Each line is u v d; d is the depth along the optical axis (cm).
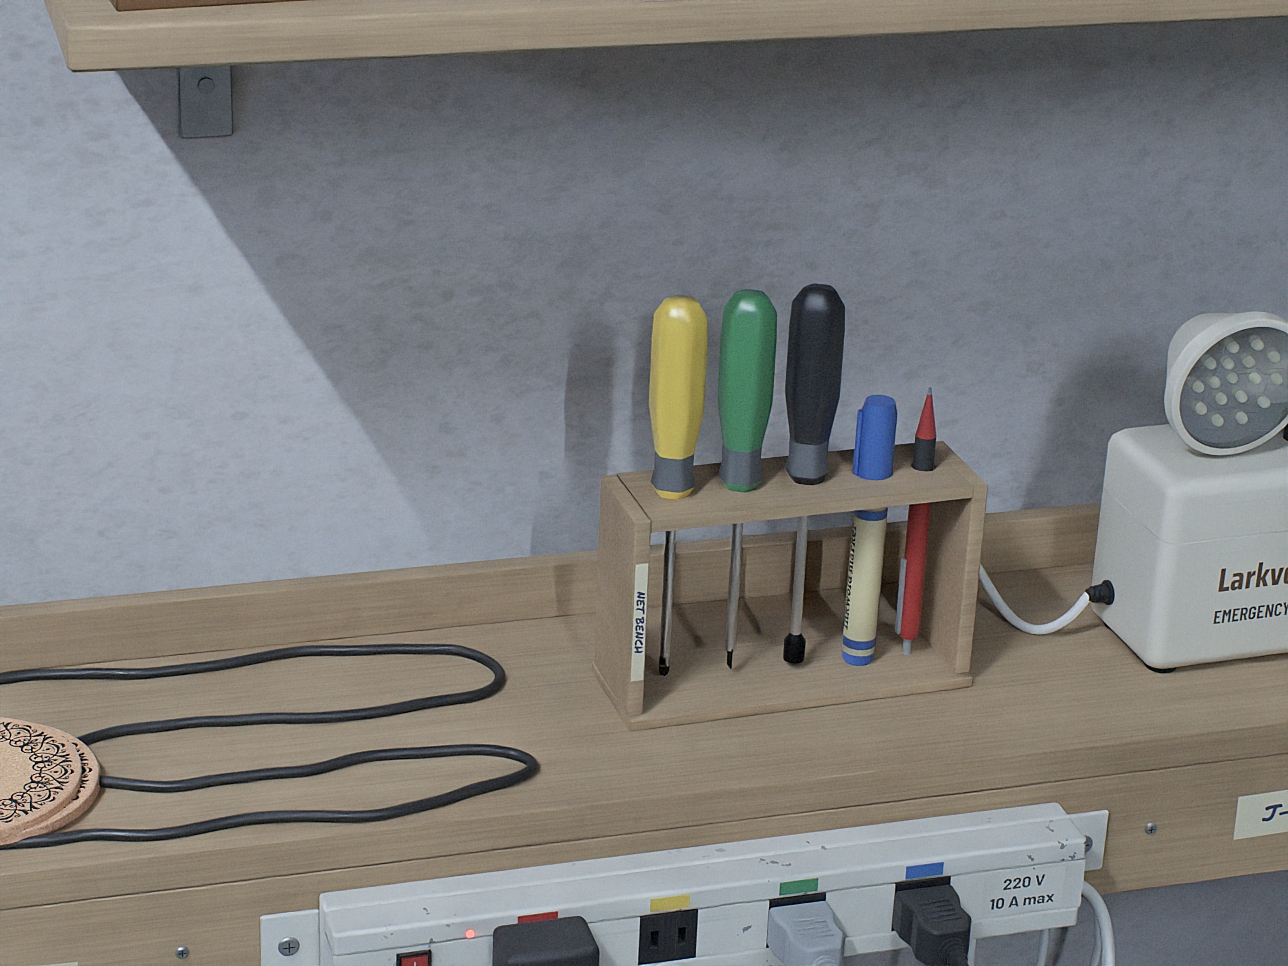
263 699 132.5
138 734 129.1
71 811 121.4
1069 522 147.1
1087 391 149.5
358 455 139.3
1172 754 133.0
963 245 143.8
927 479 132.1
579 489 143.5
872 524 133.0
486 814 124.0
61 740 125.8
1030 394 148.6
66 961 121.0
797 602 134.2
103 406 134.5
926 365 146.1
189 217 131.8
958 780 130.1
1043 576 147.1
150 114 129.2
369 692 133.4
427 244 135.6
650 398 127.7
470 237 136.1
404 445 139.8
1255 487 134.2
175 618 135.1
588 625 140.3
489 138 134.3
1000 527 146.0
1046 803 132.0
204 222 132.1
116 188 130.2
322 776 126.4
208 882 121.3
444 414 139.7
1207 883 166.2
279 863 121.9
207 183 131.3
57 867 119.0
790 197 139.9
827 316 127.0
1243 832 136.1
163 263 132.4
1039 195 143.8
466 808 124.4
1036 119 141.9
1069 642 140.5
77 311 132.2
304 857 122.1
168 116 129.5
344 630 137.9
